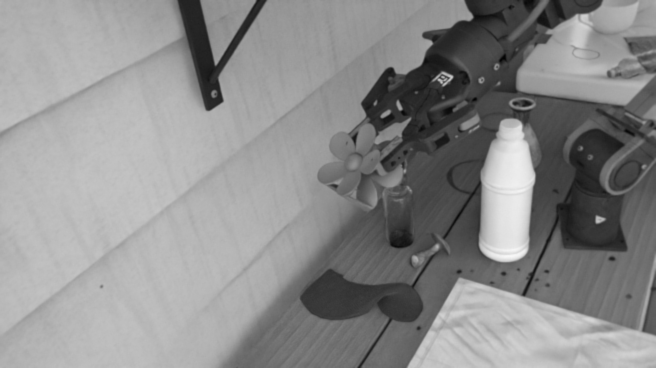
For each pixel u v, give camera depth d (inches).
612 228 31.13
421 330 28.40
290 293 33.52
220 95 24.42
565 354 26.22
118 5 19.95
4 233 18.20
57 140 19.23
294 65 29.38
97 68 19.63
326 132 33.49
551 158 39.40
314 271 35.35
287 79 29.07
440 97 22.62
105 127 20.69
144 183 22.51
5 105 17.25
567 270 30.60
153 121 22.44
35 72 17.86
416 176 39.49
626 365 25.39
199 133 24.56
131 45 20.62
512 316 28.39
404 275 31.71
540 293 29.49
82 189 20.28
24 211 18.64
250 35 26.33
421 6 40.53
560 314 28.15
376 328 28.84
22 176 18.42
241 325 30.15
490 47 22.54
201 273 26.49
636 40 50.71
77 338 21.47
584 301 28.73
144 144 22.24
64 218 19.86
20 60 17.43
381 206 37.14
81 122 19.87
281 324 29.79
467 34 22.72
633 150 28.18
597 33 53.17
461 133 21.84
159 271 24.35
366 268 32.52
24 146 18.33
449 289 30.45
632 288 29.06
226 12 24.29
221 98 24.51
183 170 24.11
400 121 24.28
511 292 29.78
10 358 19.39
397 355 27.33
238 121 26.49
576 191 30.93
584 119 43.14
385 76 24.92
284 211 31.17
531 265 31.18
